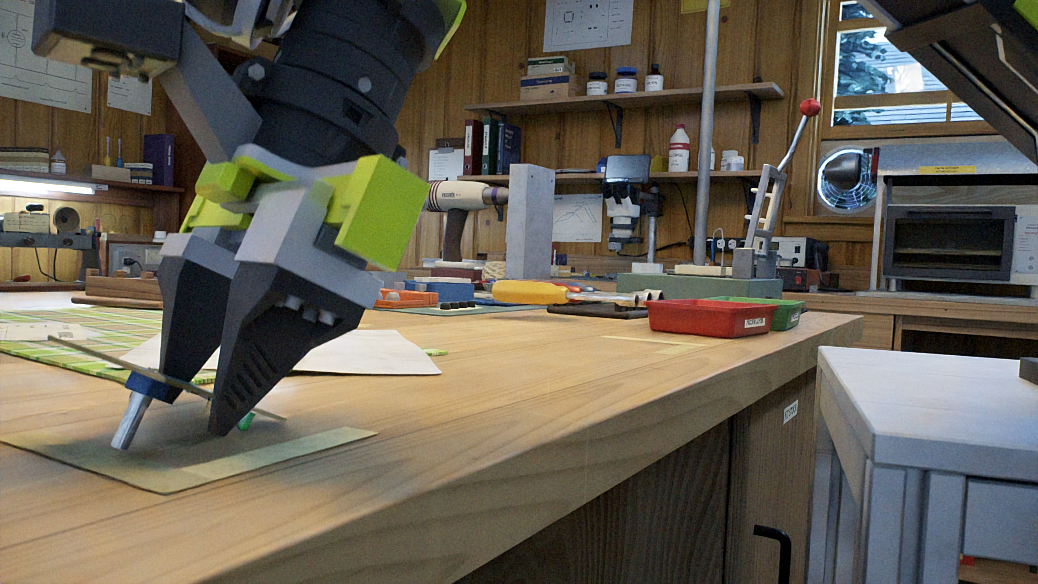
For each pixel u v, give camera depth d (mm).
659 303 818
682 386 473
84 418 322
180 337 335
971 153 2342
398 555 237
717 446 769
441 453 291
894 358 668
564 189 3457
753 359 627
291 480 249
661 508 801
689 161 3164
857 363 621
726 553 778
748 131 3041
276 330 277
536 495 314
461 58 3723
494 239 3651
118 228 3488
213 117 294
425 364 498
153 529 202
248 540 197
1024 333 2030
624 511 822
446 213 3789
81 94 3303
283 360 280
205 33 3656
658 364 567
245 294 268
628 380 486
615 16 3313
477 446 304
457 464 277
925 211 2349
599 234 3373
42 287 2709
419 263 3884
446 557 260
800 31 2936
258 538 199
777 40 2977
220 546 193
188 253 335
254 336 273
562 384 460
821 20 2895
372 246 249
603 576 836
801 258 2709
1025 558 347
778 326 896
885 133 2856
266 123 306
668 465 796
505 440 315
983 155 2320
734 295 1087
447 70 3767
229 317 277
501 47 3608
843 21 2920
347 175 266
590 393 433
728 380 562
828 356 662
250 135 304
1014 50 411
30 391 373
